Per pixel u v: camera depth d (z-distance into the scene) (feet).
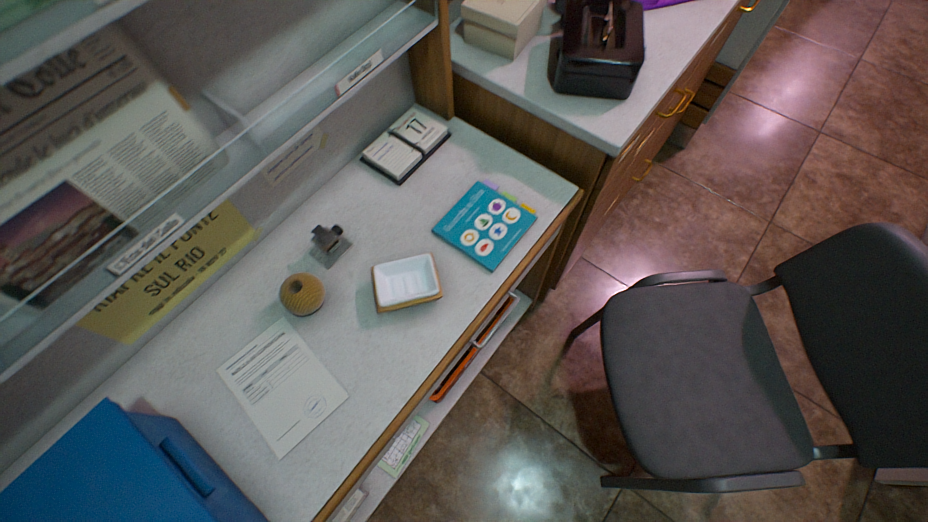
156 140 1.810
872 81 6.915
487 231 2.852
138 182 1.833
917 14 7.611
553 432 4.692
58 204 1.651
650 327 3.600
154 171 1.861
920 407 2.607
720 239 5.702
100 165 1.697
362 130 3.092
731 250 5.626
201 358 2.547
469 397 4.877
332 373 2.489
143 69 1.657
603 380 4.926
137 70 1.644
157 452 1.866
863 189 6.000
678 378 3.425
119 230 1.865
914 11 7.649
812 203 5.918
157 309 2.510
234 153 2.138
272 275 2.780
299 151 2.710
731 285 3.726
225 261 2.731
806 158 6.263
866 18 7.597
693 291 3.691
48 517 1.748
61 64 1.470
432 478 4.520
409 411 2.392
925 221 5.750
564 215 2.932
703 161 6.283
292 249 2.862
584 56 2.627
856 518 4.272
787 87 6.900
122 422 1.906
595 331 5.185
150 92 1.711
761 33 4.653
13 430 2.204
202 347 2.577
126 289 2.269
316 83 2.346
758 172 6.172
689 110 5.792
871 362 2.901
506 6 2.870
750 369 3.447
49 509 1.760
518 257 2.796
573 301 5.363
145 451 1.850
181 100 1.828
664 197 6.019
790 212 5.863
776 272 3.540
